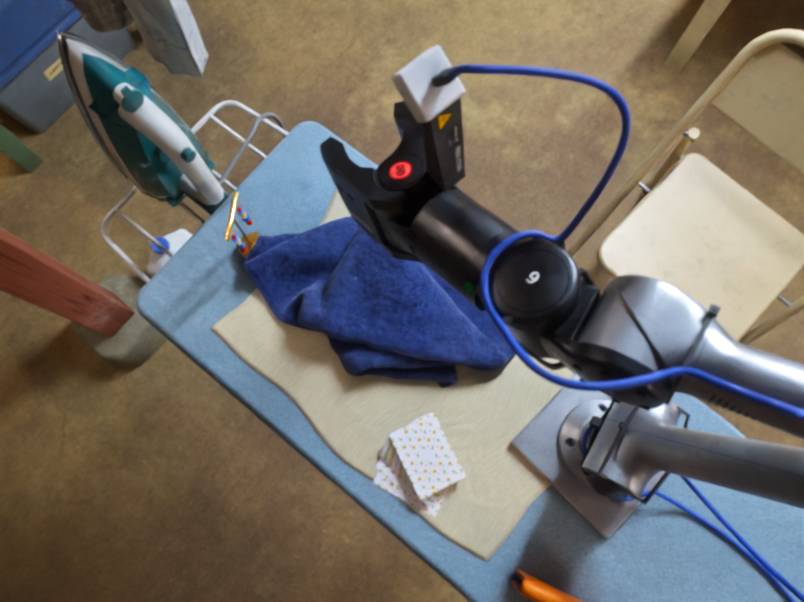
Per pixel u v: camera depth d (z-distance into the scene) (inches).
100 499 63.07
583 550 28.82
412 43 77.07
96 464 64.02
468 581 28.56
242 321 32.11
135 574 61.08
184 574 60.99
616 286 15.56
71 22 66.51
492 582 28.53
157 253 60.14
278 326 32.01
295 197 33.99
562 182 71.55
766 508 29.15
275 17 78.54
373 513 29.54
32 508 62.97
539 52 76.34
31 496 63.29
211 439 64.47
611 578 28.47
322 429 30.53
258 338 31.85
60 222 71.49
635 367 14.32
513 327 16.19
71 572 61.25
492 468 29.88
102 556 61.60
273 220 33.64
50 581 61.07
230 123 74.54
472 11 78.17
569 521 29.18
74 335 67.80
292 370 31.36
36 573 61.30
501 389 30.90
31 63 66.55
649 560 28.65
